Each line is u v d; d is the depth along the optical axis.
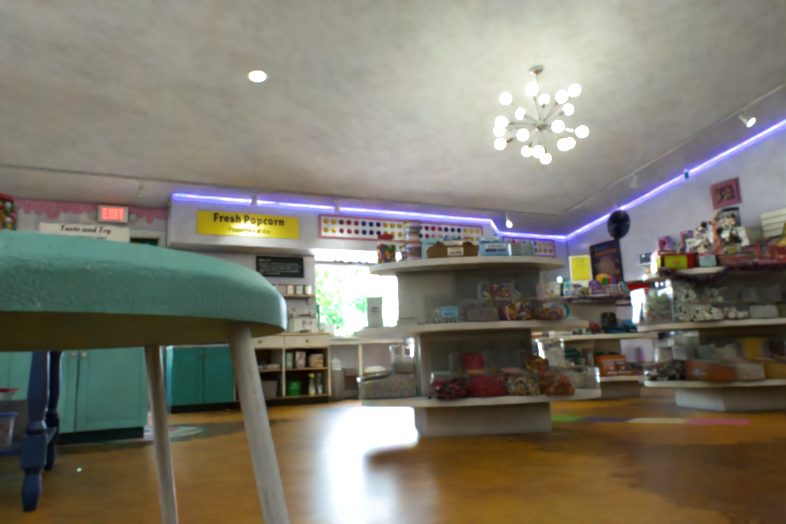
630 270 9.332
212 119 5.949
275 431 4.265
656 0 5.028
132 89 5.372
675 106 6.720
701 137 7.520
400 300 3.918
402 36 5.088
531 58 5.580
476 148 7.126
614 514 1.628
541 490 1.960
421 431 3.760
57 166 6.483
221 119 5.966
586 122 6.832
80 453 3.529
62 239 0.264
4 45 4.701
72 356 4.073
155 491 2.239
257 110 5.885
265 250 8.010
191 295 0.295
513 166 7.700
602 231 9.876
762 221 7.519
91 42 4.764
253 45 4.992
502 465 2.460
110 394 4.159
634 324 6.610
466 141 6.937
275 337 7.420
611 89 6.238
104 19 4.549
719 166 8.081
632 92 6.340
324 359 7.816
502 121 5.504
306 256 8.462
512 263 3.808
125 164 6.593
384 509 1.787
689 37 5.557
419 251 3.838
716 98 6.657
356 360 8.915
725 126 7.313
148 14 4.546
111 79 5.213
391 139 6.703
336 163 7.095
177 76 5.266
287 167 7.057
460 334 3.831
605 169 8.103
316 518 1.716
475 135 6.828
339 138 6.559
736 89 6.526
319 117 6.122
